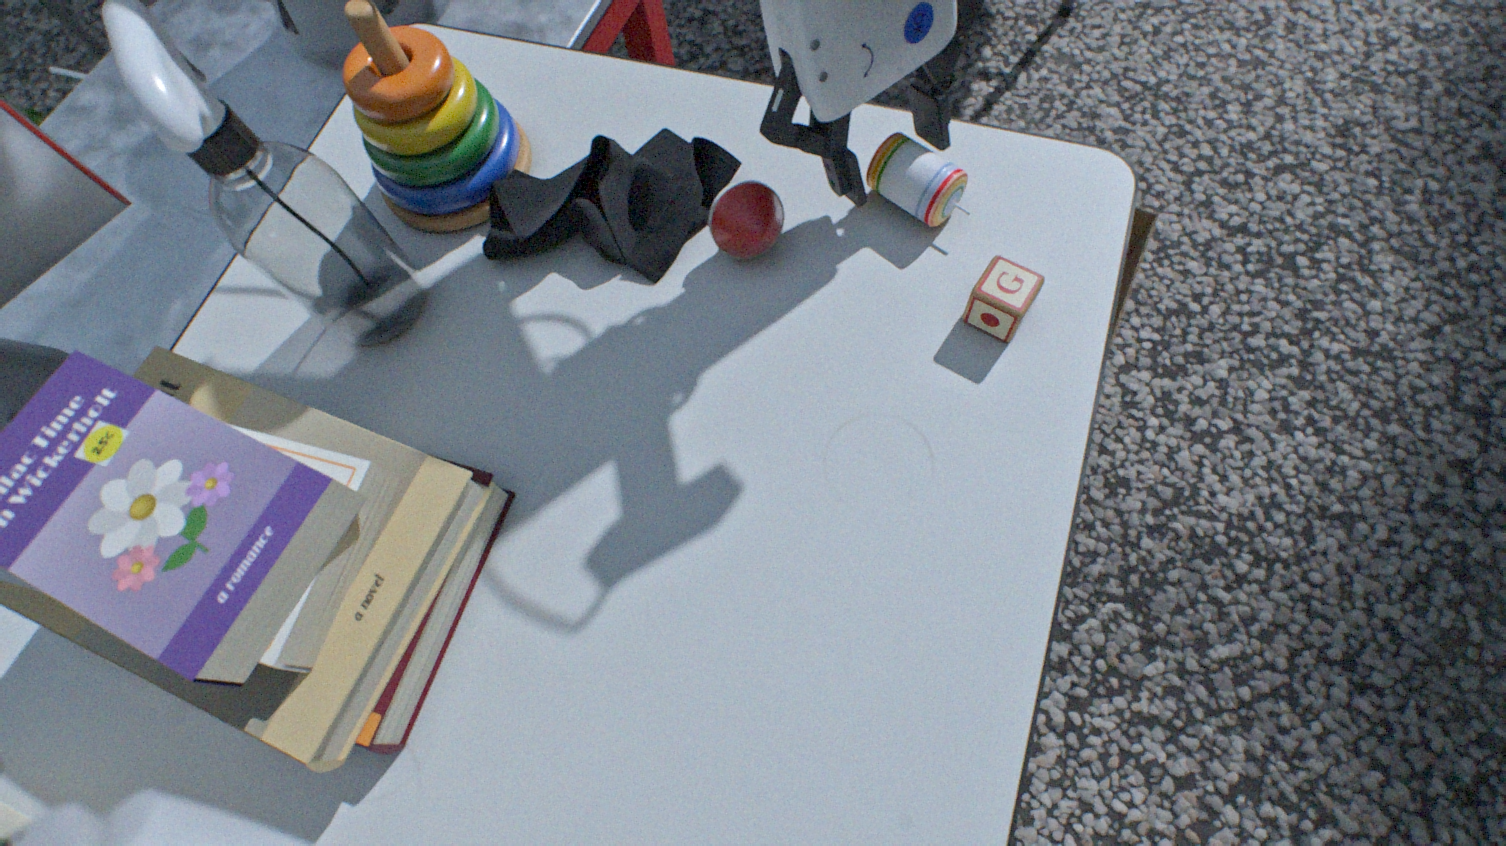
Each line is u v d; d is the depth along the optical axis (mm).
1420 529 1112
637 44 855
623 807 379
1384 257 1285
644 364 473
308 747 339
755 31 1608
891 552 416
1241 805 997
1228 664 1065
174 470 335
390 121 457
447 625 415
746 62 1576
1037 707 381
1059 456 429
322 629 353
